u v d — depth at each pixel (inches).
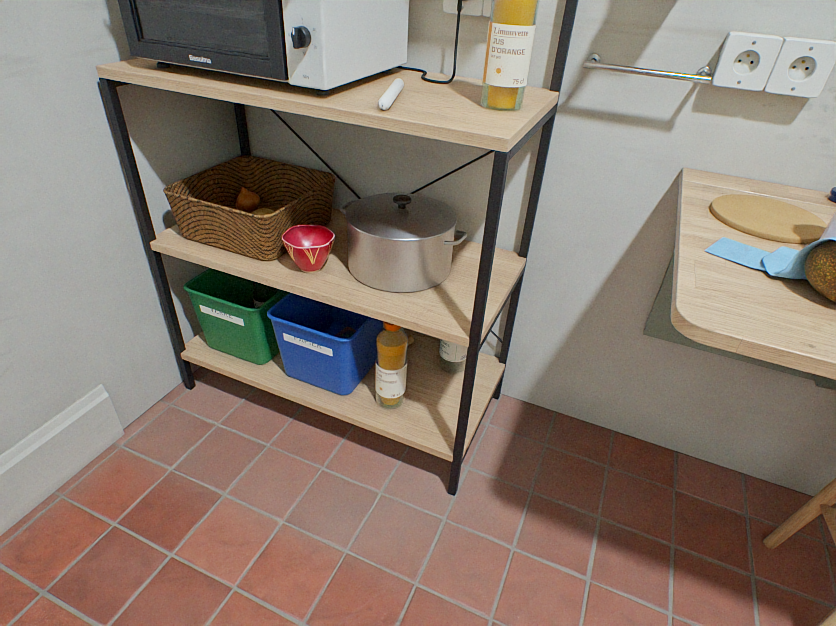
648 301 48.24
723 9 35.32
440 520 47.38
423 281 43.23
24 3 35.44
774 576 44.71
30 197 39.26
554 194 46.61
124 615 39.35
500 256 49.66
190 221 47.10
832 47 33.03
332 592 41.58
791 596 43.38
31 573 41.53
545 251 49.82
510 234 50.39
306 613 40.19
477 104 36.21
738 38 34.67
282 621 39.65
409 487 50.14
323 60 33.25
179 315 56.94
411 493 49.60
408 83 40.63
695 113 39.08
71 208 42.42
